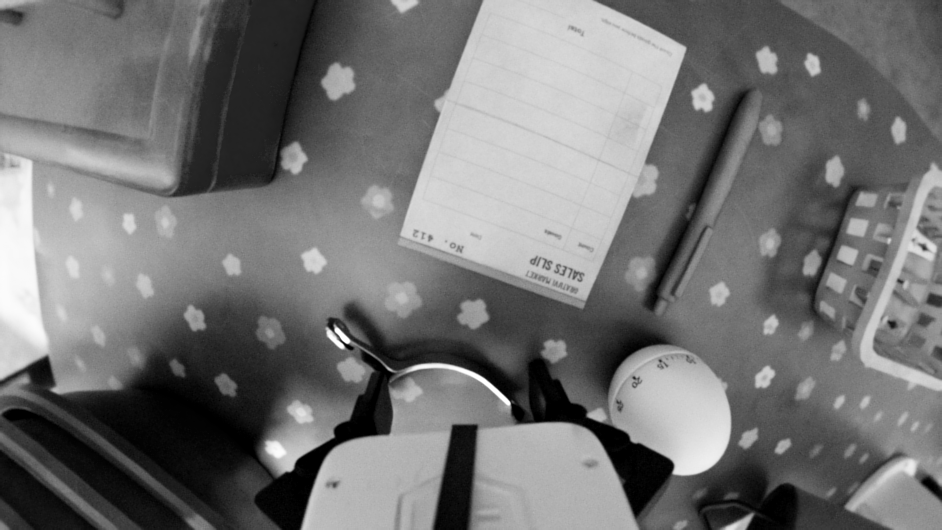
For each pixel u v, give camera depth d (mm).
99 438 118
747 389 210
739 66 152
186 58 91
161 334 199
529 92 155
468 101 157
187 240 180
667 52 147
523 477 101
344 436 142
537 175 167
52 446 109
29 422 116
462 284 188
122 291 190
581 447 113
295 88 158
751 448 226
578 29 145
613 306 191
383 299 190
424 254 183
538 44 148
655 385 155
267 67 131
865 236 154
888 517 216
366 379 205
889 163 162
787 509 204
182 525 133
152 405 182
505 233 174
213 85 104
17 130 92
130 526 101
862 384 213
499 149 163
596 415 213
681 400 144
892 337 197
